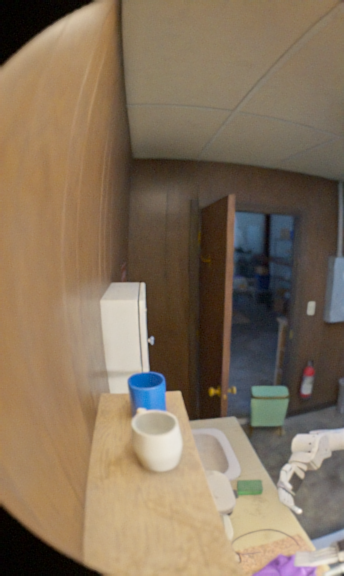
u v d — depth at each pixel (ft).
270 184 7.459
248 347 15.735
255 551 1.851
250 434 7.926
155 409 1.783
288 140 4.943
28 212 0.798
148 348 7.360
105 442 1.533
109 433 1.637
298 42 1.788
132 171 6.479
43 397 0.867
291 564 1.534
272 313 23.027
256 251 32.300
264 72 2.516
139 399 1.743
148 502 1.089
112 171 2.987
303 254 8.006
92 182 1.917
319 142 4.802
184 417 1.942
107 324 2.553
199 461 1.472
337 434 2.609
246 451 3.684
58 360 1.135
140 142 5.206
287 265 23.818
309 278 8.242
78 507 0.860
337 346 9.003
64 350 1.254
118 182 3.745
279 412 7.746
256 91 3.011
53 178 1.023
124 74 2.445
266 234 28.572
